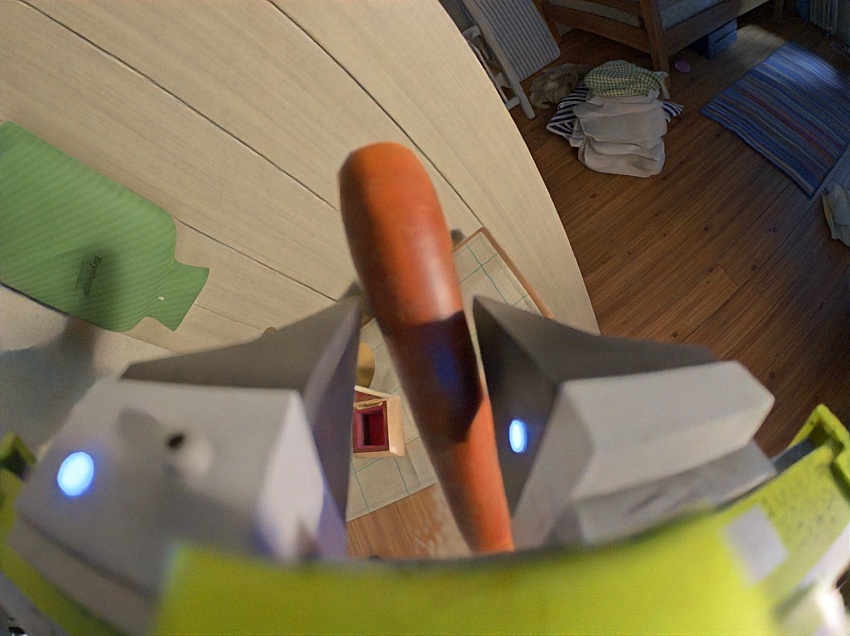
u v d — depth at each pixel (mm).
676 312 1002
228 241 347
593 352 52
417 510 352
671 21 910
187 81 197
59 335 258
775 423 679
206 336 437
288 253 399
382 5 217
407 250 79
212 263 357
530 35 1541
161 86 187
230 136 260
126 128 194
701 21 864
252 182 308
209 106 226
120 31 124
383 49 254
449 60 284
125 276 250
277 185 324
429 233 81
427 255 81
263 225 353
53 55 92
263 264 396
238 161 283
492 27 1476
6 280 157
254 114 255
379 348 457
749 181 913
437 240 83
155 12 131
